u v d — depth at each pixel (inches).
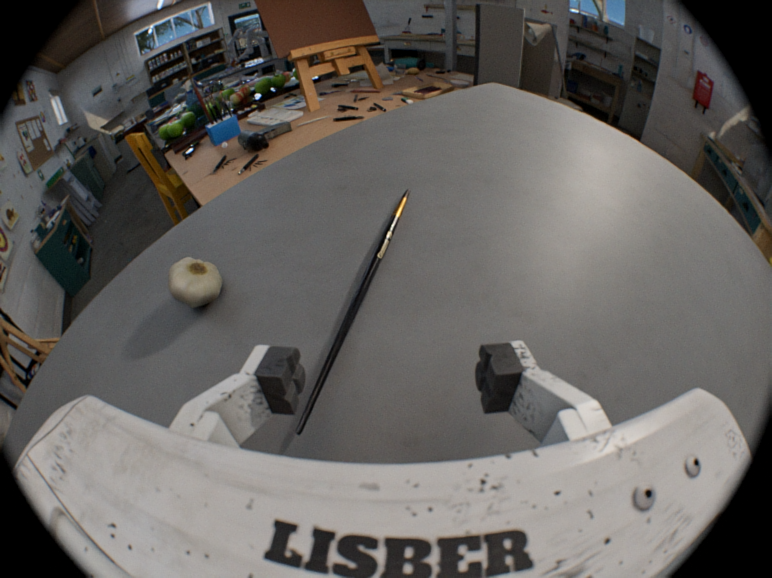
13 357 17.06
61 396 5.83
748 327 4.75
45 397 5.57
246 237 10.37
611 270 8.09
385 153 13.63
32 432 4.09
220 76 89.87
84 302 55.45
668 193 11.57
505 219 9.94
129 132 69.30
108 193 108.01
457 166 12.47
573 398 2.27
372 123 16.61
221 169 26.07
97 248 72.66
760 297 5.21
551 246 8.97
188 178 26.32
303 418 5.84
